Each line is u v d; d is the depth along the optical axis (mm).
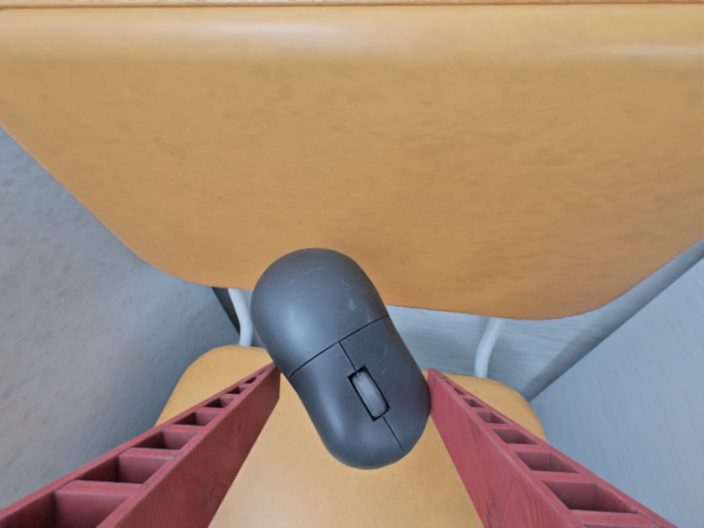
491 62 119
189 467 67
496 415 96
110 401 375
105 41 135
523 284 231
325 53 125
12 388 274
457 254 213
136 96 151
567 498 63
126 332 384
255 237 231
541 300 247
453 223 189
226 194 197
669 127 127
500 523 73
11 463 280
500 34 114
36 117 170
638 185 150
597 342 480
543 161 147
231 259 264
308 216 203
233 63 133
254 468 318
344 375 124
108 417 375
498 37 114
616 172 146
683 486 275
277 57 129
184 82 142
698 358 277
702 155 134
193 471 68
